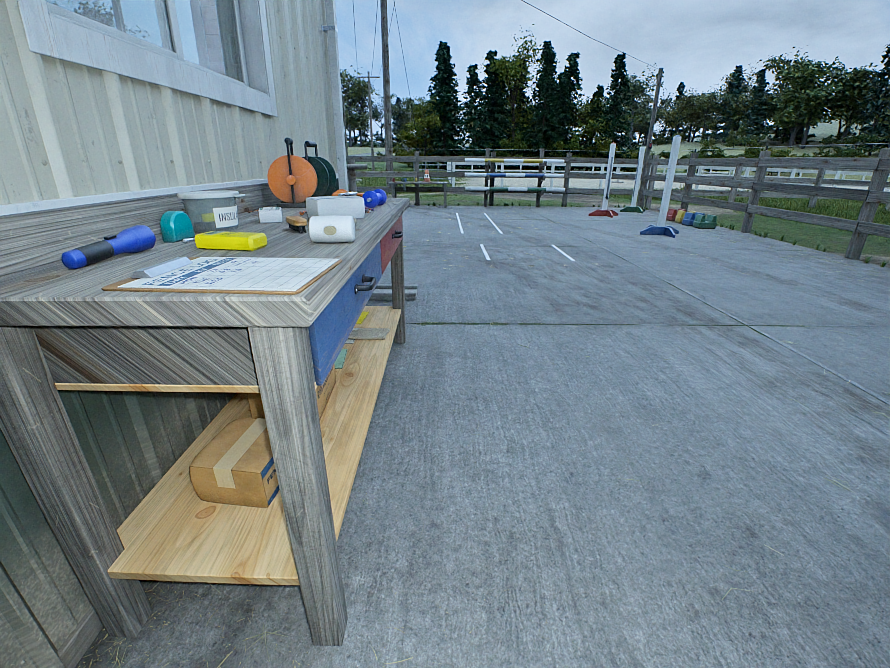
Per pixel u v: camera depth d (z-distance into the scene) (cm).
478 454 159.1
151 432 115.1
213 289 60.4
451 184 2039.2
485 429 174.2
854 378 215.9
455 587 108.2
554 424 177.6
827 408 188.4
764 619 98.8
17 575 77.3
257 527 98.3
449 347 251.8
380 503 135.6
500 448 162.5
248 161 176.7
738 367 228.2
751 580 108.8
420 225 750.2
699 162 839.6
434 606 103.3
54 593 84.9
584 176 1080.7
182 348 71.9
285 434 70.5
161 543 93.3
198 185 136.6
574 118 4739.4
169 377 74.2
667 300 342.6
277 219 133.0
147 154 114.2
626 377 217.1
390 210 167.8
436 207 1063.7
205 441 128.9
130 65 103.6
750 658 90.5
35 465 73.7
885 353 246.0
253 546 93.3
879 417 180.9
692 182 865.3
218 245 89.8
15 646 76.0
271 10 195.6
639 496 138.4
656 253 528.8
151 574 86.3
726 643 93.8
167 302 58.1
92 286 63.5
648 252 534.3
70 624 88.6
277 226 124.7
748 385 209.1
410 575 111.4
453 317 300.9
